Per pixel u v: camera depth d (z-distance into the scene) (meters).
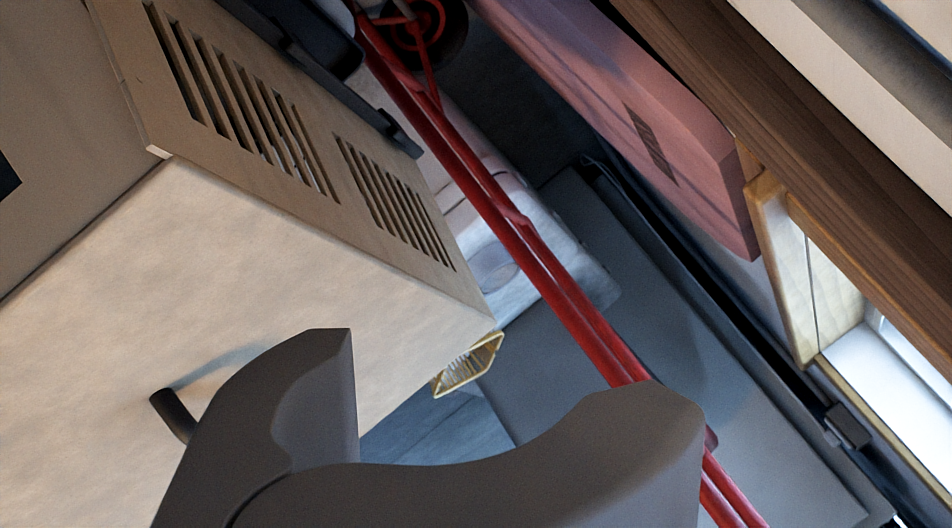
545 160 2.740
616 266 2.745
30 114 0.532
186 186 0.520
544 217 1.882
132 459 0.735
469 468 0.208
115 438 0.694
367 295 0.749
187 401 0.713
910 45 0.472
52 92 0.530
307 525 0.193
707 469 1.431
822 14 0.487
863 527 2.496
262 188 0.592
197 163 0.527
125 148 0.514
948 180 0.581
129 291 0.565
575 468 0.208
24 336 0.543
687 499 0.241
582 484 0.203
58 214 0.520
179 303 0.605
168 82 0.552
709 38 0.700
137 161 0.511
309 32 1.098
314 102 0.804
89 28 0.529
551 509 0.196
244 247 0.598
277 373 0.247
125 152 0.514
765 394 2.583
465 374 2.107
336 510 0.197
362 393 0.903
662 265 2.794
